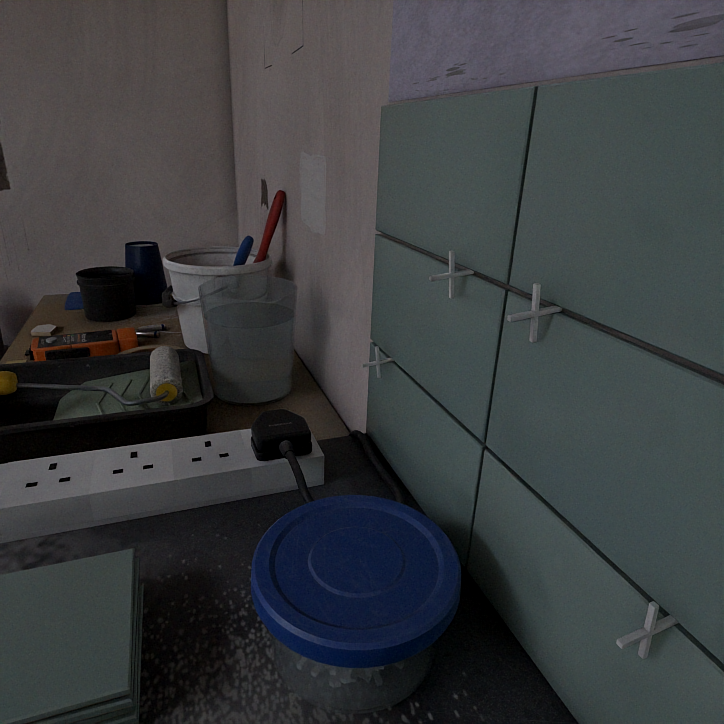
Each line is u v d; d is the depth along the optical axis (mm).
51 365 635
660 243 199
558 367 259
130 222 1251
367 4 452
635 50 211
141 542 389
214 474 423
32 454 515
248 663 303
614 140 214
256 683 291
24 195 1157
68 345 760
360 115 492
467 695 290
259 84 911
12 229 1173
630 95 206
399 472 468
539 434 278
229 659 305
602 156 221
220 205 1307
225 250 889
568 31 243
